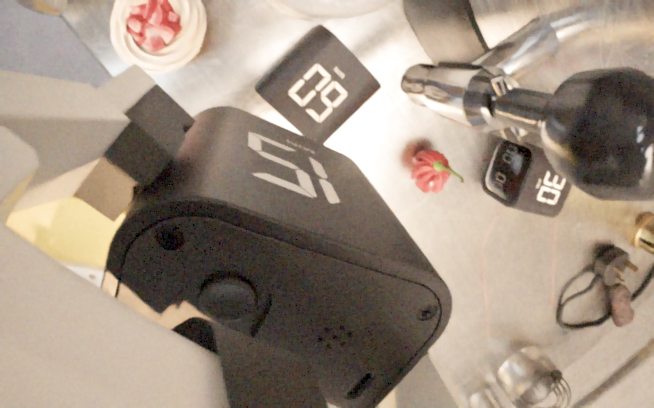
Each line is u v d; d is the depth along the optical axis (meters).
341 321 0.058
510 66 0.136
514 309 0.423
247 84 0.266
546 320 0.451
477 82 0.122
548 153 0.085
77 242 0.347
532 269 0.401
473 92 0.123
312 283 0.053
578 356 0.520
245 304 0.053
